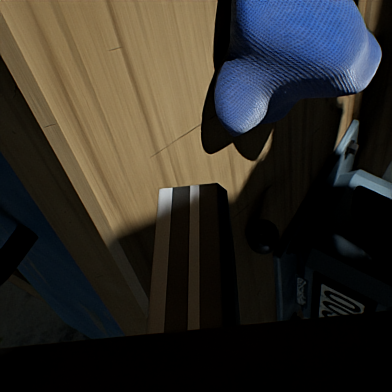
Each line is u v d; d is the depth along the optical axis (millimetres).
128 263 268
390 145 712
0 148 223
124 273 274
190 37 231
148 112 228
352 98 474
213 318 129
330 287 494
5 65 165
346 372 102
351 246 488
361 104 507
